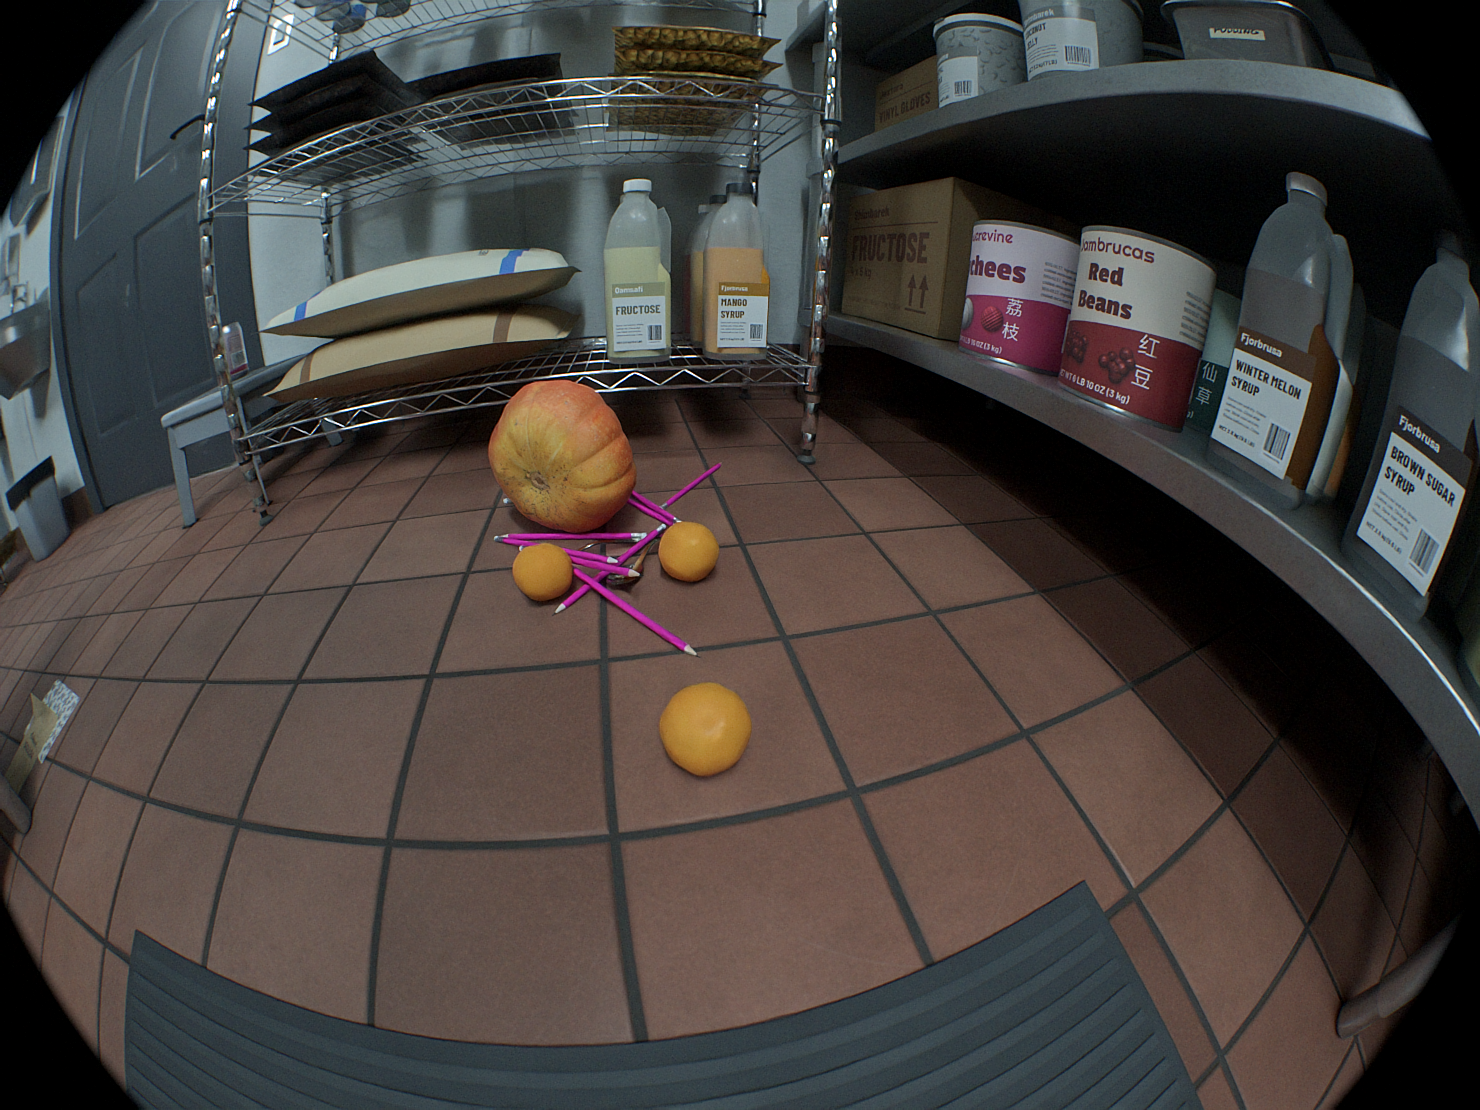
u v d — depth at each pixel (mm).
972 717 342
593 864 242
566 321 763
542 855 242
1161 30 213
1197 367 303
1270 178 152
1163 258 259
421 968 165
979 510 655
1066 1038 129
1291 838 173
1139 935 170
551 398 446
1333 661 332
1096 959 165
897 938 206
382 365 560
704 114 554
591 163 768
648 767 304
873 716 347
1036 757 305
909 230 651
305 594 427
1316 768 215
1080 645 409
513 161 702
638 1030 163
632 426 907
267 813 210
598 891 228
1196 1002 113
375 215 682
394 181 655
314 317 477
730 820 276
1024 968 174
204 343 646
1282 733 269
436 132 458
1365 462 295
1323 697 286
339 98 314
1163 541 613
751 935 212
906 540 571
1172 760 279
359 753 277
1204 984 120
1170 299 274
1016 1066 124
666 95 423
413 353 567
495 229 794
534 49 575
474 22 487
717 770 282
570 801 277
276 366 632
